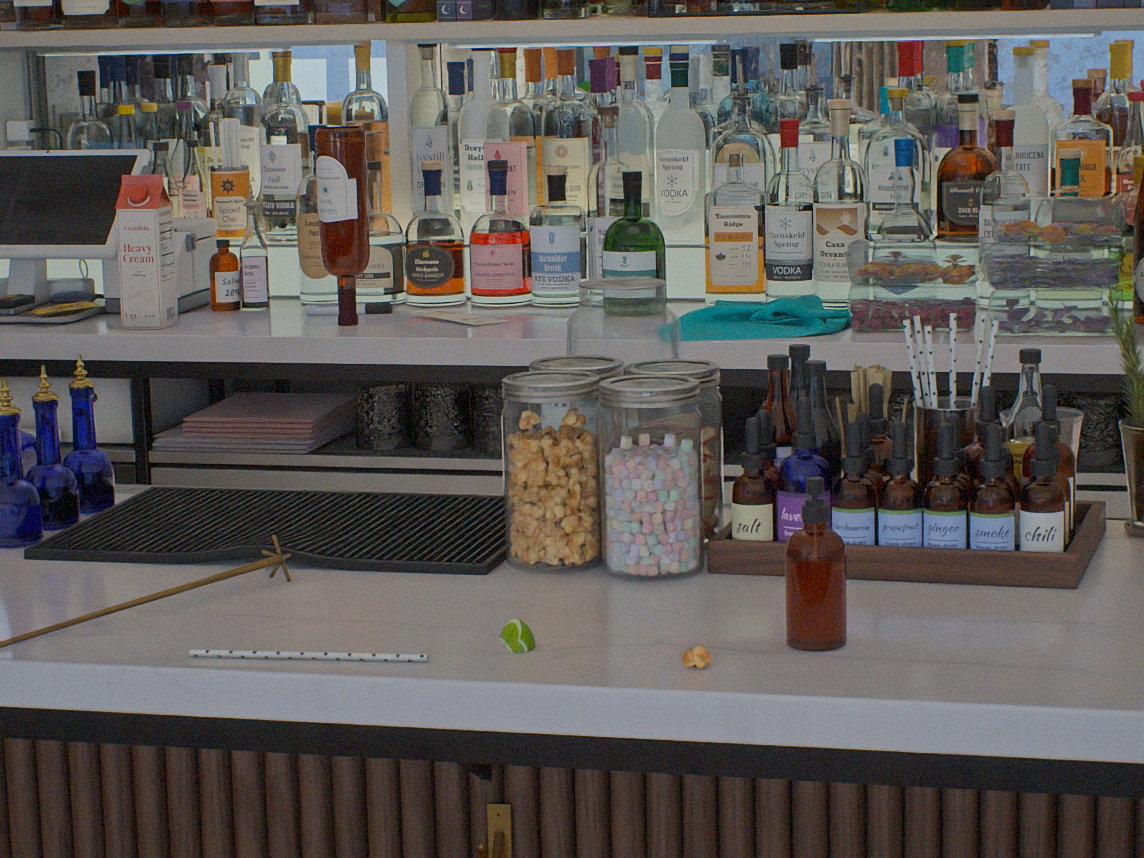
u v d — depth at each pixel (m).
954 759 1.995
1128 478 2.491
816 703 1.983
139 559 2.487
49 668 2.142
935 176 4.278
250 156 4.543
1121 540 2.473
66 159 4.354
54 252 4.226
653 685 2.027
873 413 2.438
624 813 2.302
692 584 2.347
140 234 4.066
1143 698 1.956
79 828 2.442
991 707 1.951
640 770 2.060
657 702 2.015
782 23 4.110
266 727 2.135
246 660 2.131
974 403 2.496
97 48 4.424
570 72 4.363
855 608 2.246
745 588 2.327
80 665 2.136
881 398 2.437
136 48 4.407
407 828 2.359
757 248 4.150
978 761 1.991
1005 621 2.189
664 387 2.334
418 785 2.348
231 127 4.433
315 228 4.309
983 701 1.960
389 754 2.112
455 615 2.259
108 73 4.648
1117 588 2.290
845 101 4.063
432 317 4.142
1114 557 2.406
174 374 4.044
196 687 2.112
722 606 2.265
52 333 4.078
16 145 4.688
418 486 3.990
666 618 2.230
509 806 2.325
